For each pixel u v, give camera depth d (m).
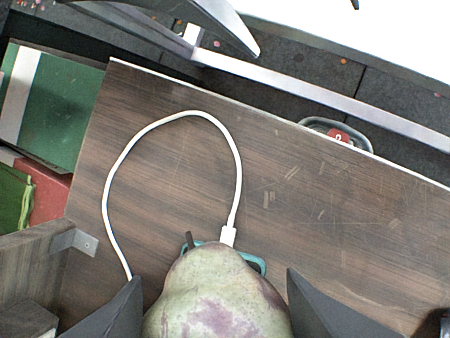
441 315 0.303
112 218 0.373
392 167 0.312
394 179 0.312
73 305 0.398
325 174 0.324
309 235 0.333
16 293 0.315
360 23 0.266
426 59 0.258
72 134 0.847
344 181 0.322
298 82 0.922
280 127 0.328
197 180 0.350
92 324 0.127
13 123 0.885
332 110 1.046
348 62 1.021
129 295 0.153
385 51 0.265
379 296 0.325
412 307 0.319
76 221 0.384
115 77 0.356
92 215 0.378
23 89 0.868
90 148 0.370
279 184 0.334
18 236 0.308
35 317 0.316
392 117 0.882
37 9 1.219
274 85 0.935
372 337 0.112
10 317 0.298
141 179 0.362
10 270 0.297
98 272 0.385
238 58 1.086
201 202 0.351
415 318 0.320
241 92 1.095
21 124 0.880
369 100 1.021
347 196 0.322
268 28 0.317
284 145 0.329
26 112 0.872
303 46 1.043
